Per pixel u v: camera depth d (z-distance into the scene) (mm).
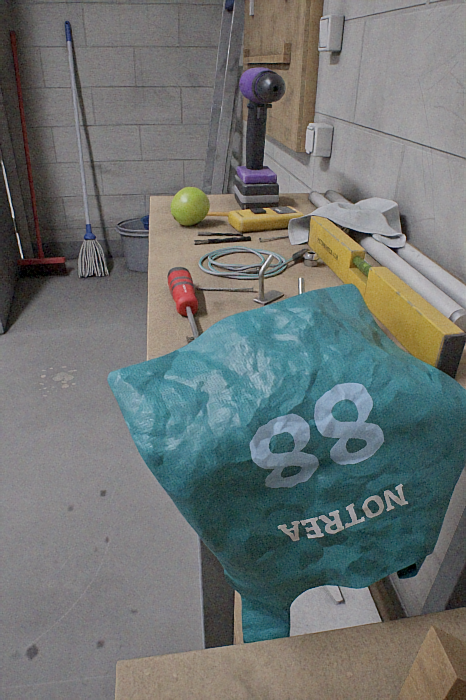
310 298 477
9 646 1024
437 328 442
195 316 561
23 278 2791
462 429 423
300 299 476
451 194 686
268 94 779
